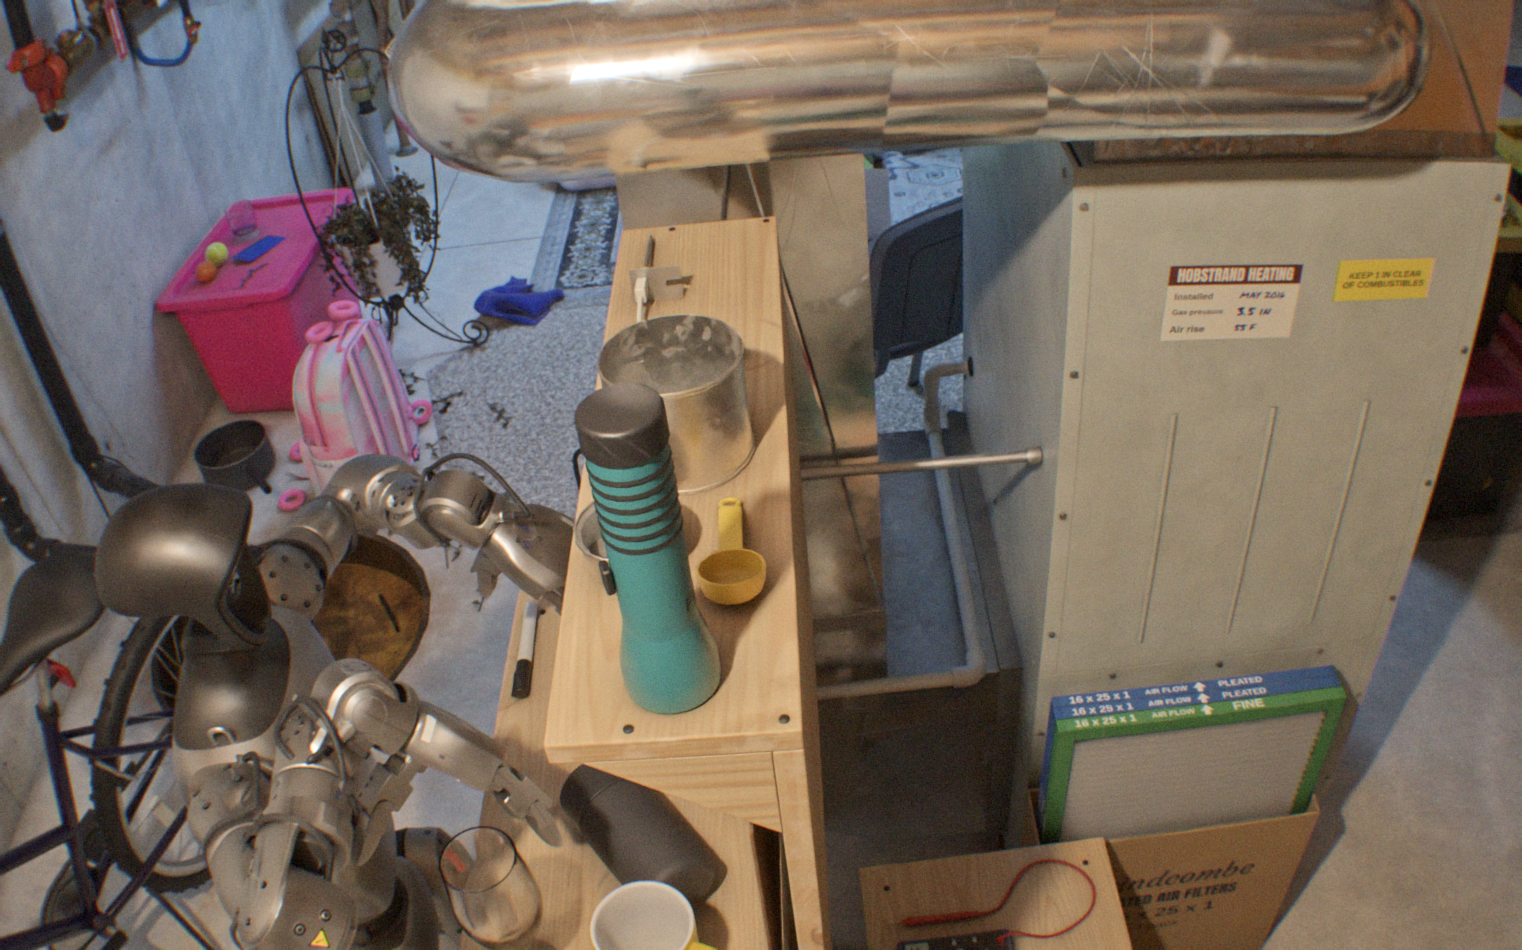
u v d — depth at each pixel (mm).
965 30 889
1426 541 2549
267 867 749
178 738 954
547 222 4081
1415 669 2276
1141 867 1674
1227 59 886
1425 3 1020
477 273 3863
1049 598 1495
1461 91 1077
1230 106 913
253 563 978
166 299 3093
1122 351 1270
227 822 852
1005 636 1767
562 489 2978
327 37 2909
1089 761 1560
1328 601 1515
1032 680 1641
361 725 854
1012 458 1457
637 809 1124
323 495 1234
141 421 3011
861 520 1544
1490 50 1045
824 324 1363
